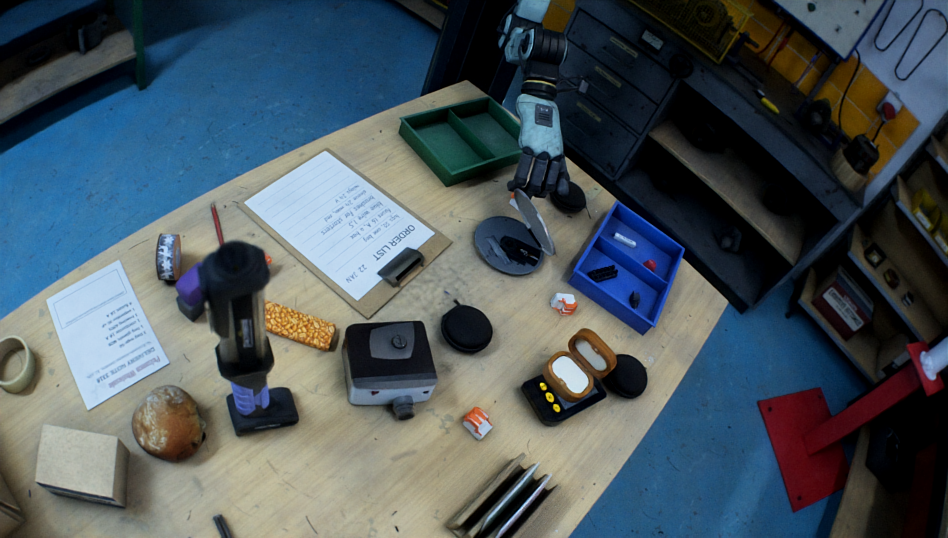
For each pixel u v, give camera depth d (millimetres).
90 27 1770
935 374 1457
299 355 756
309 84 2417
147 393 645
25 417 547
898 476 1756
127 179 1803
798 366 2326
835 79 2038
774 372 2246
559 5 2848
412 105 1159
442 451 739
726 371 2153
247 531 592
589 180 1188
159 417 577
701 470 1832
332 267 853
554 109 946
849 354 2283
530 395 802
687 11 1857
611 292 1004
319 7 2876
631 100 2211
